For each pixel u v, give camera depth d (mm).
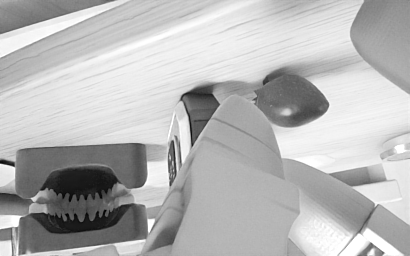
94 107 146
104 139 188
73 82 123
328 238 93
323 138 259
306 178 100
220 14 99
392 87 174
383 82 166
